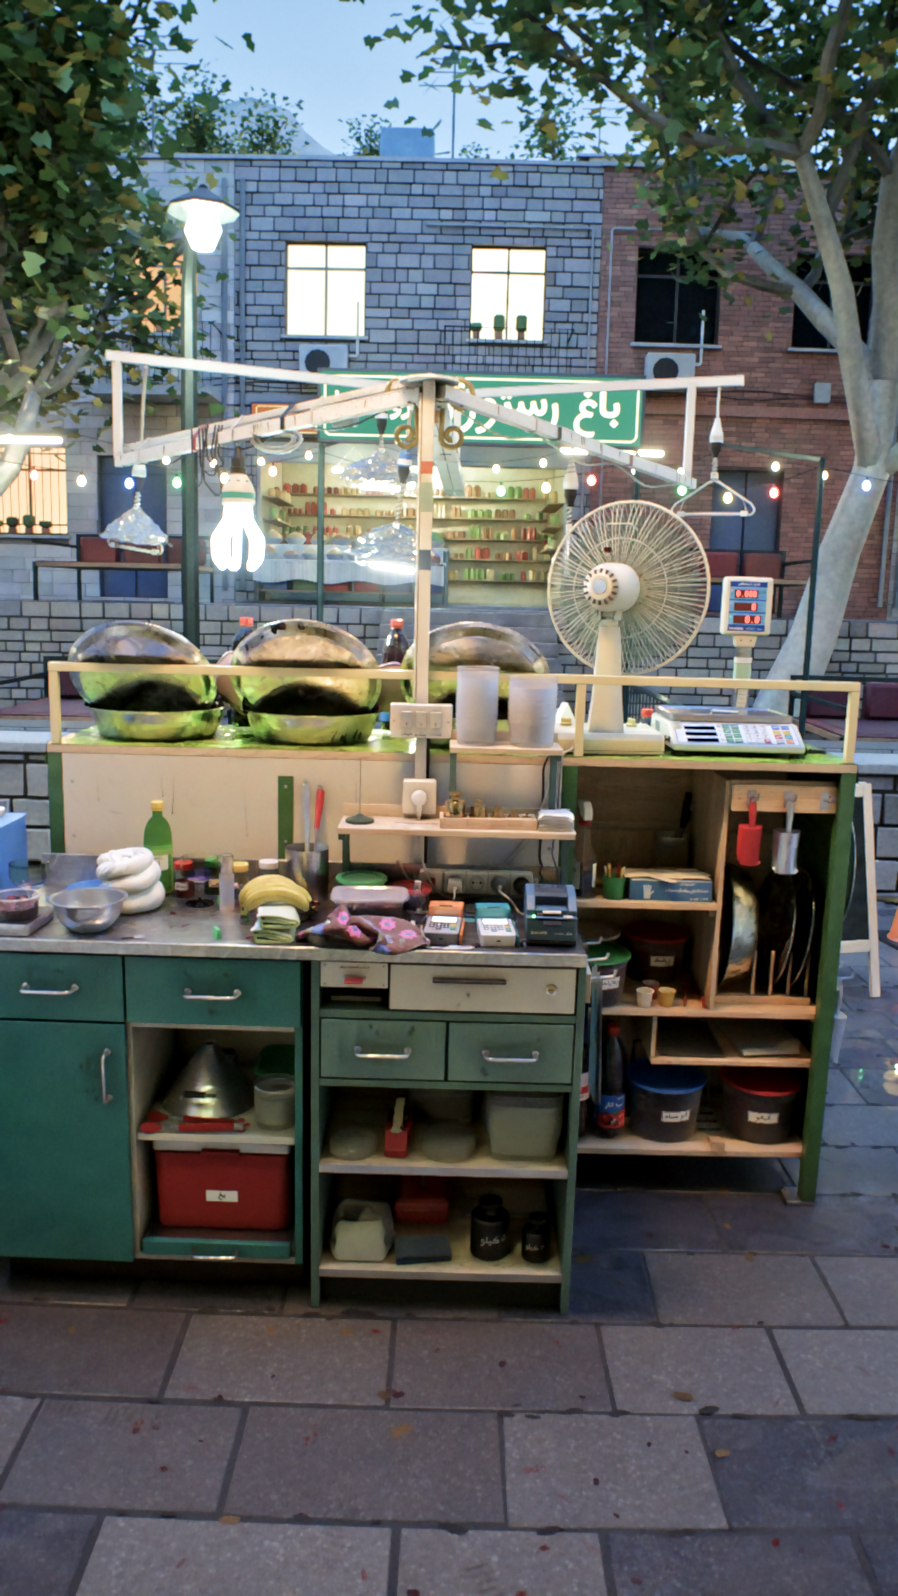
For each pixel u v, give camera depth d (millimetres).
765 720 2930
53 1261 2594
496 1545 1877
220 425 3172
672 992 2953
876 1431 2159
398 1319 2487
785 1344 2421
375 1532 1897
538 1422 2172
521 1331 2451
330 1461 2058
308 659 2759
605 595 2736
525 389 3846
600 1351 2393
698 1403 2234
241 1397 2220
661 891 2902
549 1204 2797
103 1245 2508
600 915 3300
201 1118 2521
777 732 2893
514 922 2572
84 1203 2490
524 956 2358
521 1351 2384
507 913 2509
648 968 3135
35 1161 2473
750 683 2753
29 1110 2451
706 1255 2757
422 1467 2049
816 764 2783
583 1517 1940
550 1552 1864
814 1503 1978
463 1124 2661
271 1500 1961
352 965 2369
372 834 2617
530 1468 2051
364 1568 1823
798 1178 3143
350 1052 2404
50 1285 2564
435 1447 2100
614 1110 3040
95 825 2829
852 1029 4279
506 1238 2559
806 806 2824
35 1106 2449
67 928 2445
